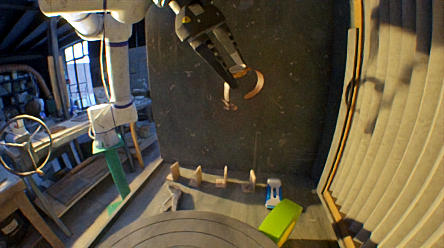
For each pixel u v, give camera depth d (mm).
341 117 286
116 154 1045
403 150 139
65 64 4557
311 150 470
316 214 339
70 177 1300
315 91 405
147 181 483
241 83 440
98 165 1571
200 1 207
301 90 413
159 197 424
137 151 1891
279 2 338
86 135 1875
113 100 898
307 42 363
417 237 81
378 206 160
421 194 92
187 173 539
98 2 213
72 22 282
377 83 187
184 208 389
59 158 1574
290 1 331
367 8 178
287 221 208
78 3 190
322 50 361
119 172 1073
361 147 230
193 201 415
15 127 813
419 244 77
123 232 191
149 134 2431
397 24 125
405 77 131
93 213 1197
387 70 159
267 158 509
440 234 54
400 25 122
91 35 519
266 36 380
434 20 65
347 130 273
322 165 417
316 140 455
